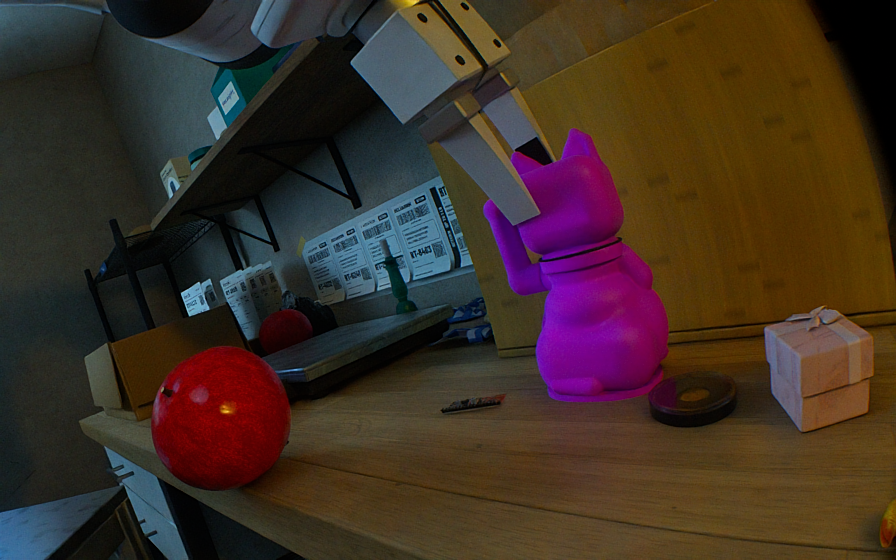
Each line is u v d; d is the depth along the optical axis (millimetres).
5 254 1891
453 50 185
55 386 1939
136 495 1017
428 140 223
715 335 168
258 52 326
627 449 146
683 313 190
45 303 1935
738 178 117
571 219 192
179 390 304
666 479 113
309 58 555
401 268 909
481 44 194
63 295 1957
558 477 161
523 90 245
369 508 219
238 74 751
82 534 476
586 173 174
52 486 1922
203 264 1774
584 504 134
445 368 415
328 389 529
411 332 524
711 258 157
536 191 206
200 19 242
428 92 204
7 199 1895
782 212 91
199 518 717
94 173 2005
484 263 349
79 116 1989
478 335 446
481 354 408
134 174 2057
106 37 1742
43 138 1941
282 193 1182
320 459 316
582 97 203
